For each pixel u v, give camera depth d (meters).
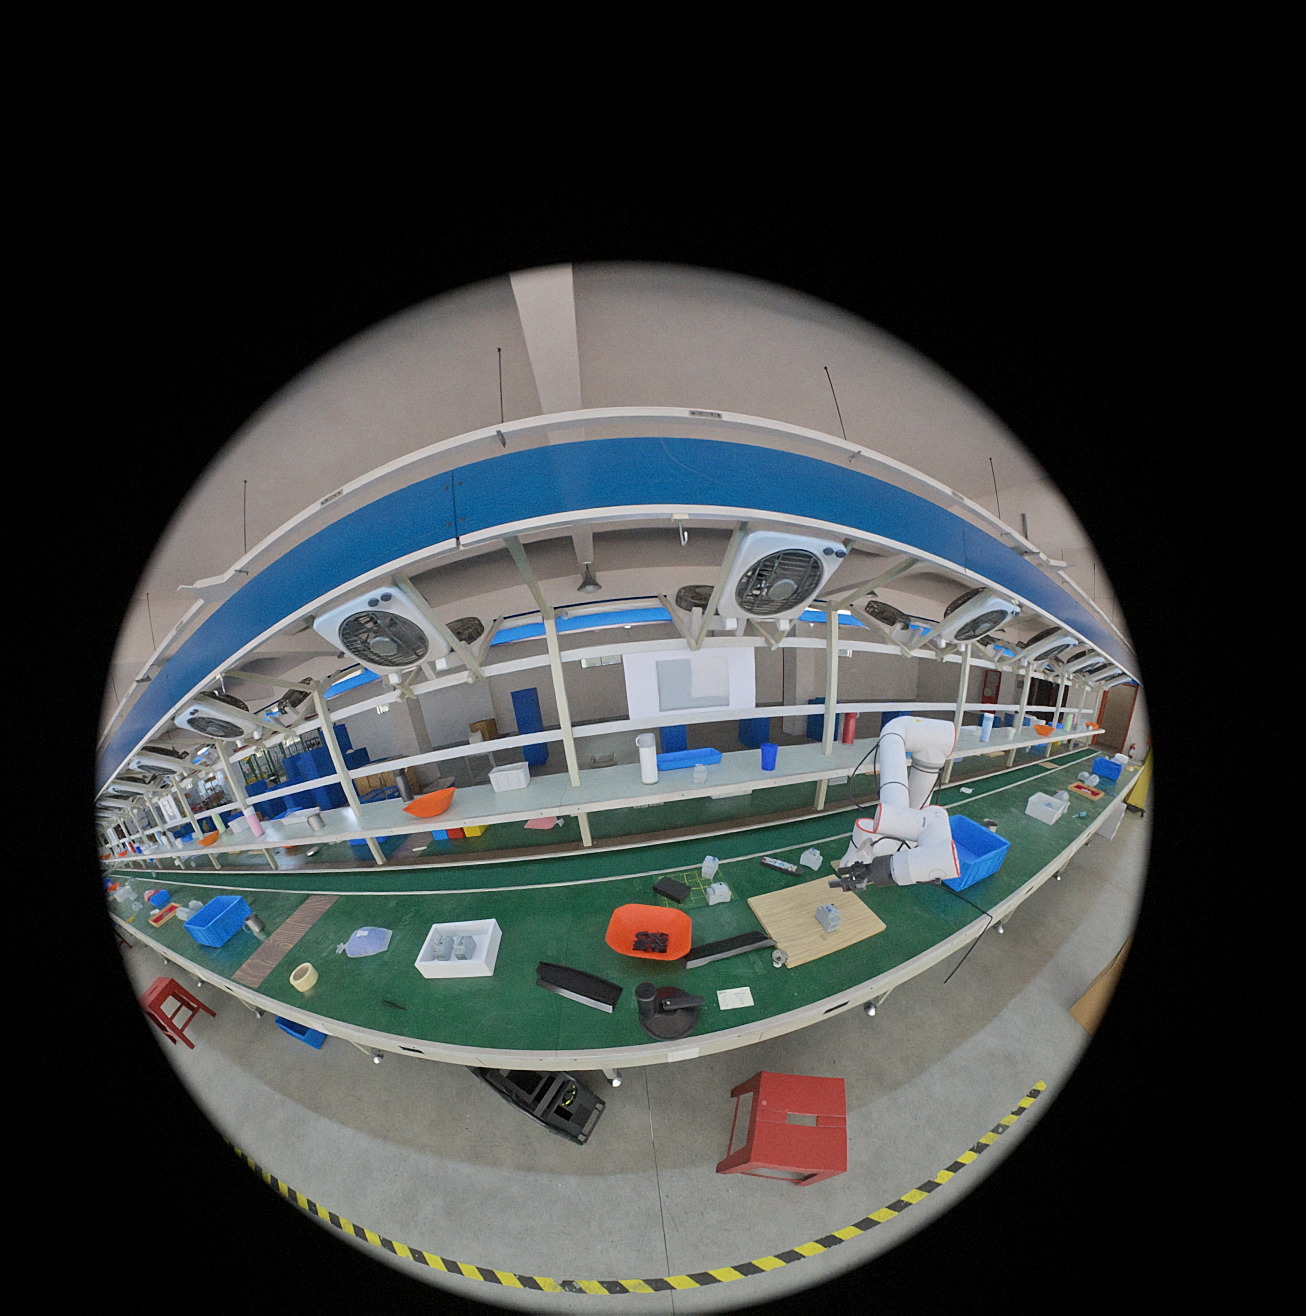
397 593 0.578
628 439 0.333
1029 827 0.838
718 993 0.668
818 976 0.641
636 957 0.821
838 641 1.139
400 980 0.734
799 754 1.379
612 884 1.162
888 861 0.510
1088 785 0.903
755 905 0.923
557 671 1.108
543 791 1.295
